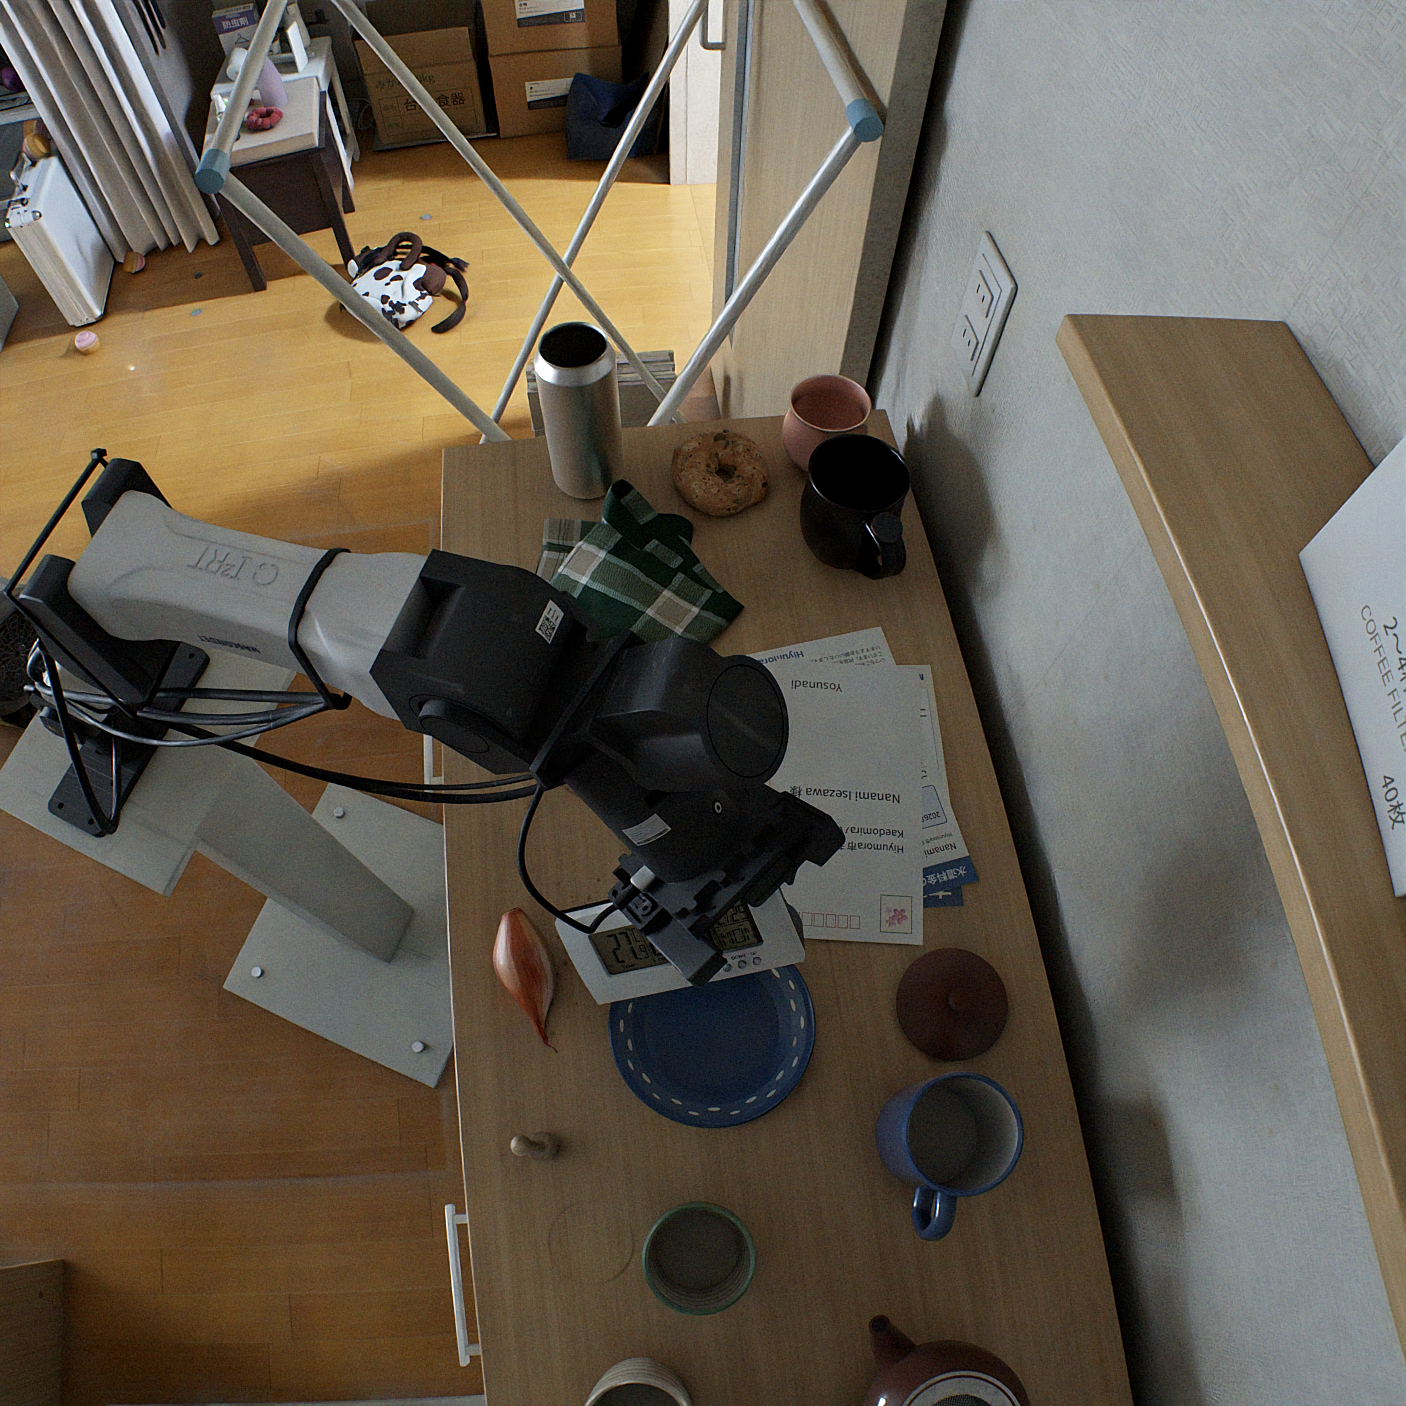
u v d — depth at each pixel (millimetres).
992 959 680
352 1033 1432
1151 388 340
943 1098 629
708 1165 615
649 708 370
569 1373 551
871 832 719
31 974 1455
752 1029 650
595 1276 580
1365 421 330
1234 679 284
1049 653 673
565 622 417
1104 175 485
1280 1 317
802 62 913
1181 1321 525
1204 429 332
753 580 818
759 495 841
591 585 790
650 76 2304
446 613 394
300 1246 1295
